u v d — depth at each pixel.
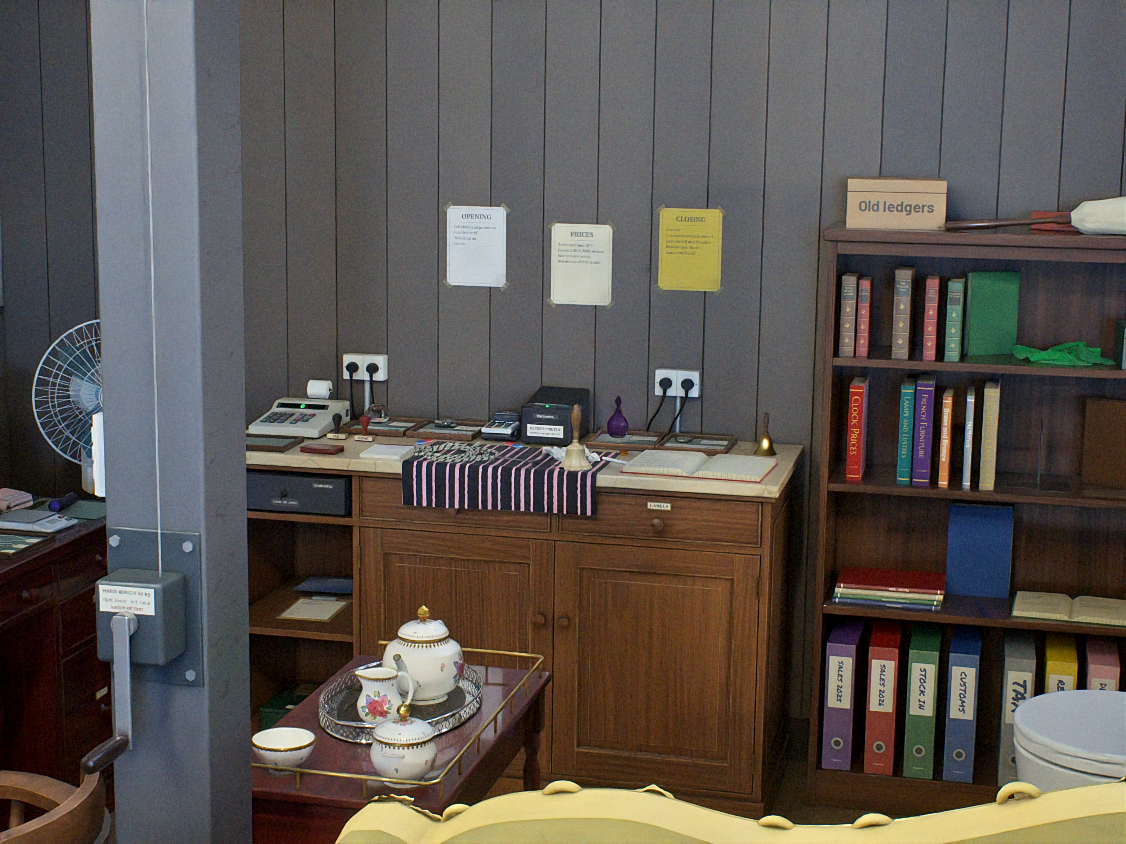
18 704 4.380
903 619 4.904
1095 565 4.758
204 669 2.537
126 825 2.609
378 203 5.095
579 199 4.956
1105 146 4.607
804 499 4.945
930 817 1.857
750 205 4.847
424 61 4.995
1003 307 4.616
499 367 5.091
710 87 4.822
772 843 1.886
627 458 4.667
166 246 2.444
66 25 5.231
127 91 2.420
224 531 2.567
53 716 4.363
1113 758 3.594
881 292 4.772
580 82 4.901
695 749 4.548
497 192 5.008
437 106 5.008
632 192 4.917
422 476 4.560
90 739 4.523
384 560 4.662
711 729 4.527
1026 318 4.695
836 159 4.772
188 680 2.539
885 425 4.828
